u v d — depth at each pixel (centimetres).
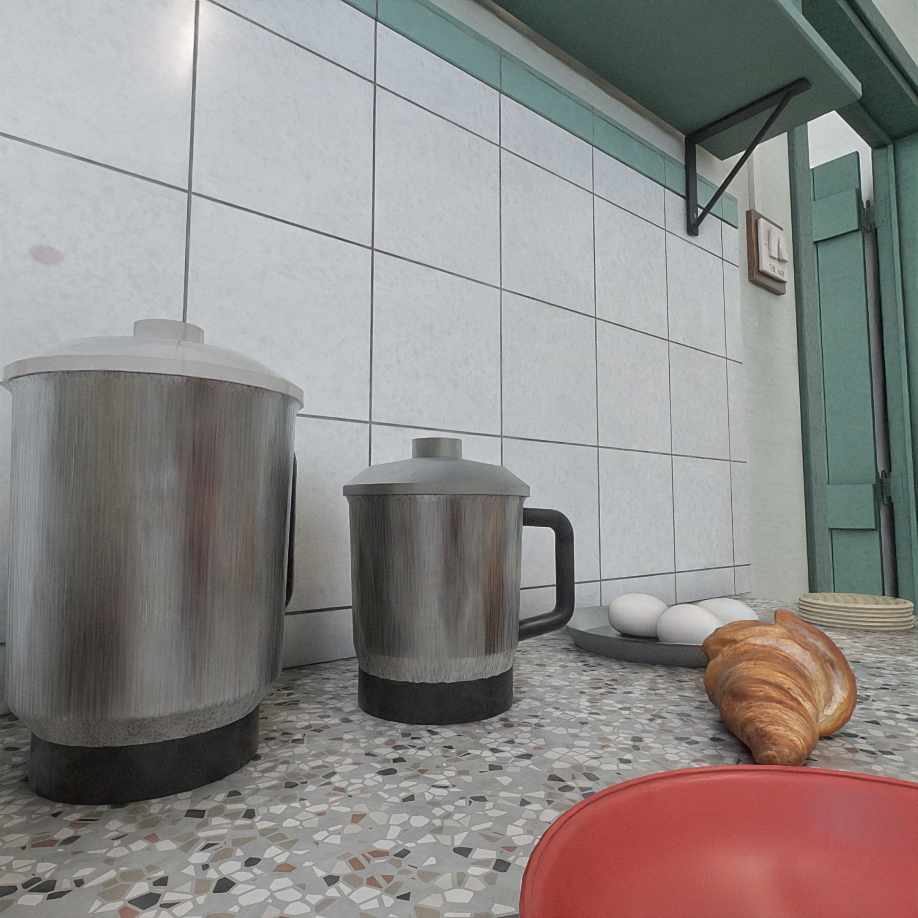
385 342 54.0
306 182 50.2
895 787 17.5
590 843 15.6
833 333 191.7
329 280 50.9
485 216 62.6
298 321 48.9
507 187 64.9
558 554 42.2
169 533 25.1
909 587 176.4
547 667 47.0
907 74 162.2
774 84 77.0
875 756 29.9
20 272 37.6
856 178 189.3
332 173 51.8
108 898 18.8
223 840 22.1
